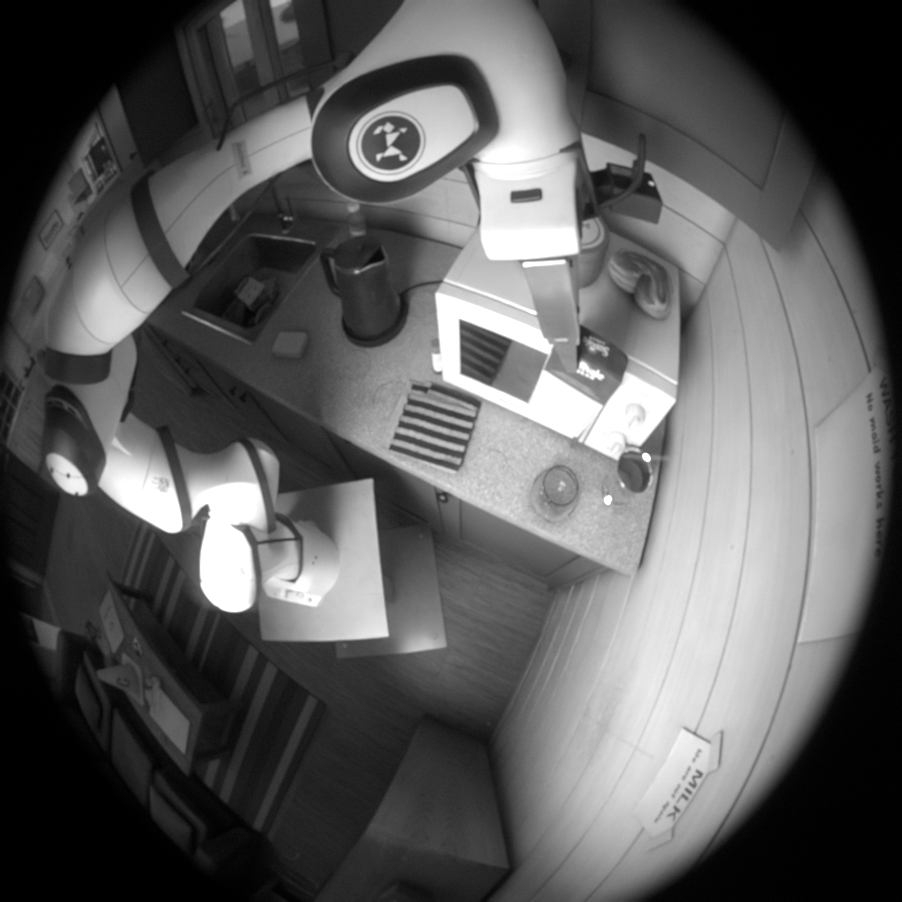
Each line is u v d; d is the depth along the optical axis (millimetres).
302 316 979
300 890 727
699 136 258
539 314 291
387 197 189
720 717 215
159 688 923
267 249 1247
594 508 726
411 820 471
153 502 335
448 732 1194
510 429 807
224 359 947
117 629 1005
